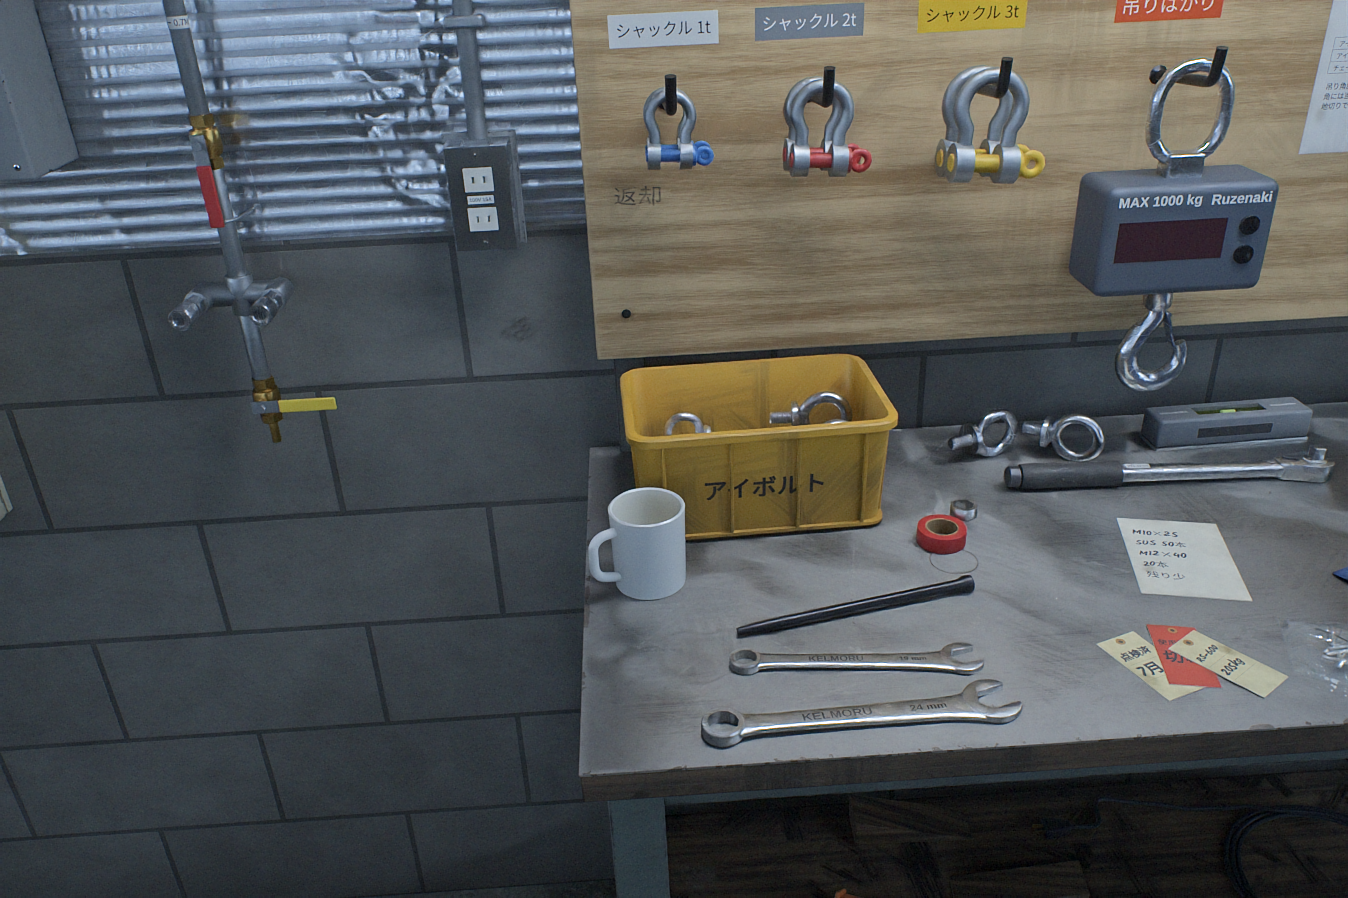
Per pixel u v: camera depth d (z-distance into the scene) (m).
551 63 1.274
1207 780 1.791
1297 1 1.230
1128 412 1.530
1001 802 1.768
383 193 1.334
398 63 1.265
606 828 1.854
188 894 1.876
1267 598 1.120
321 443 1.488
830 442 1.212
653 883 1.035
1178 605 1.116
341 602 1.611
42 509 1.513
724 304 1.364
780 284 1.355
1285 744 0.964
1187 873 1.628
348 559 1.577
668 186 1.291
